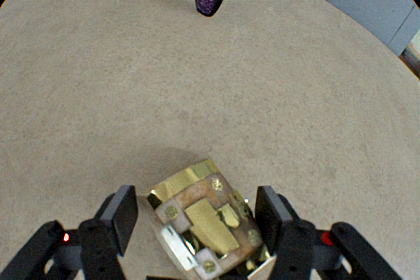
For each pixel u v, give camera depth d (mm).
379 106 228
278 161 161
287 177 156
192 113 167
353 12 500
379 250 137
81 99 157
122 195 104
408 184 178
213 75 190
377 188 166
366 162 178
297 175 158
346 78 236
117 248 88
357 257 58
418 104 280
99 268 51
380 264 52
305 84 209
